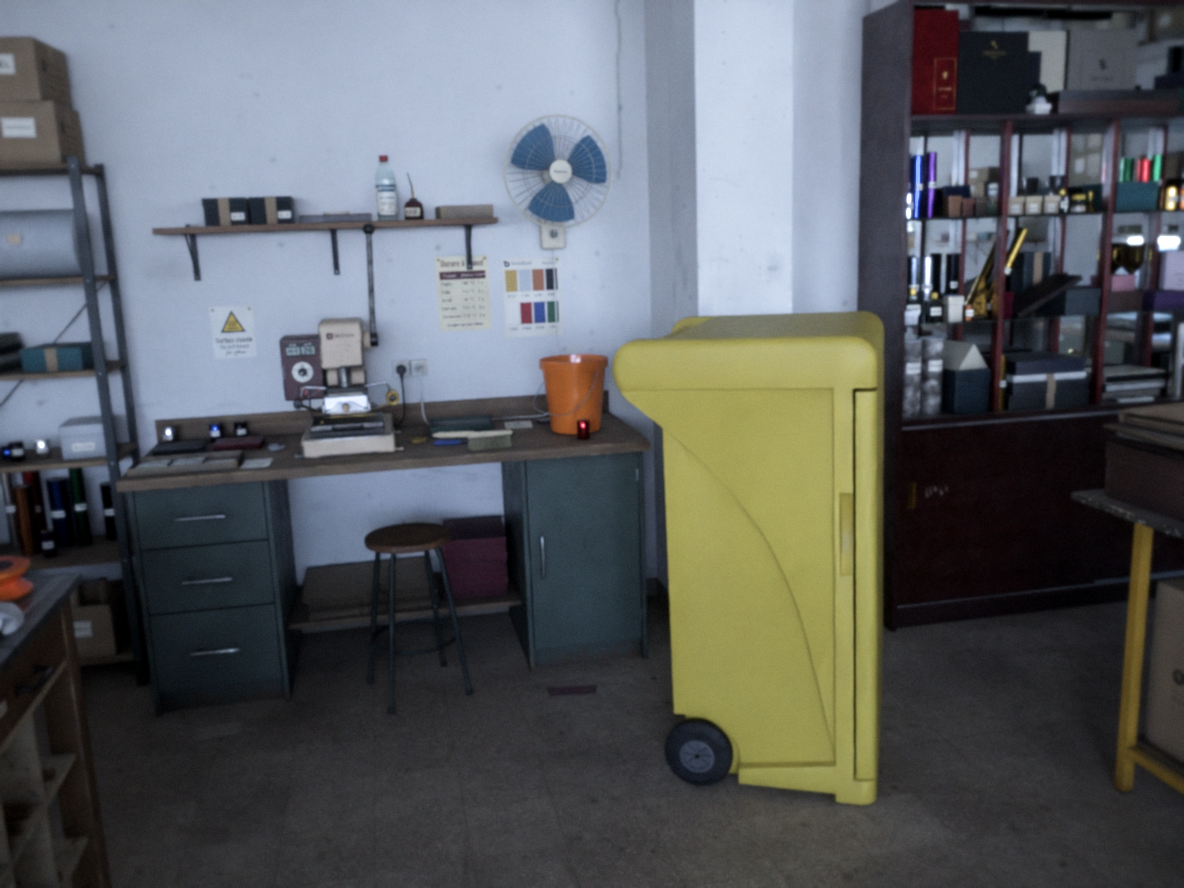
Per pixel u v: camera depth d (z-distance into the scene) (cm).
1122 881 246.7
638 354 274.0
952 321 385.2
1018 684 353.1
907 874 252.3
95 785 228.4
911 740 317.5
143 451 396.7
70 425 363.0
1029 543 407.9
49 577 219.0
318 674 381.9
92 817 224.8
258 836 278.5
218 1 372.1
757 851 263.8
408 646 405.3
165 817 289.4
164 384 393.6
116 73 369.8
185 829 283.1
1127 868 251.5
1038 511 405.9
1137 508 259.1
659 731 329.0
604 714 342.0
